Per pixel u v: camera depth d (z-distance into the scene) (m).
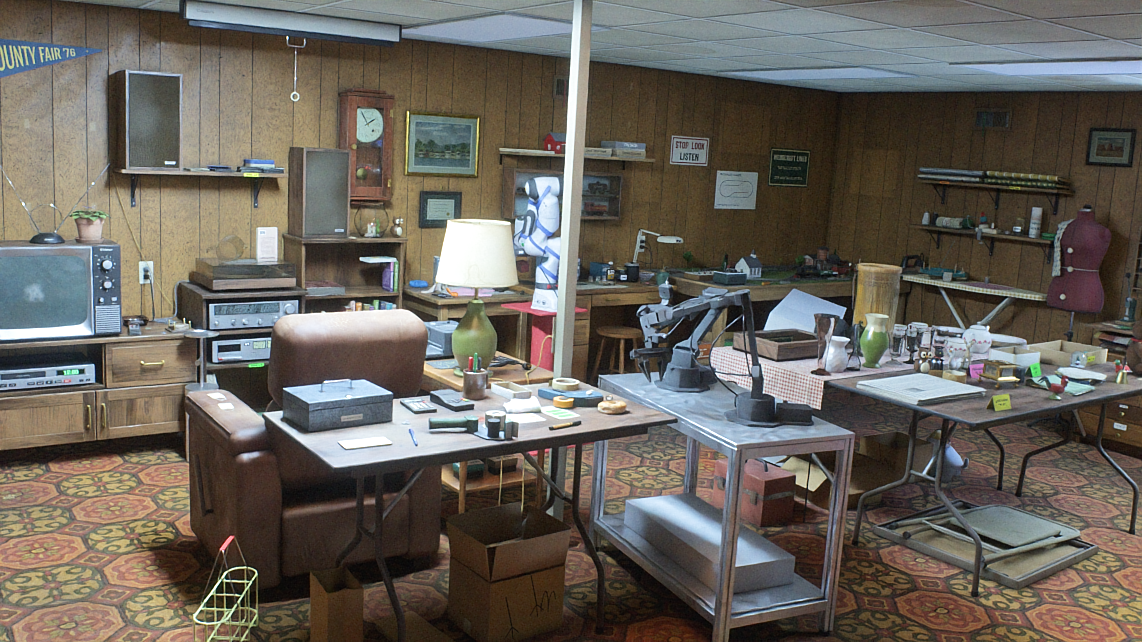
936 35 4.292
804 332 4.744
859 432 6.125
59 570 3.575
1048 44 4.322
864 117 7.841
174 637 3.161
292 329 3.239
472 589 3.274
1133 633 3.560
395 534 3.655
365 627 3.317
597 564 3.362
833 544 3.375
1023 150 6.767
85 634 3.135
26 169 4.752
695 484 4.222
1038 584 3.965
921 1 3.466
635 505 3.915
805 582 3.521
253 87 5.324
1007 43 4.397
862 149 7.875
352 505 3.537
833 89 7.814
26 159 4.744
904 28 4.149
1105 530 4.619
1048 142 6.616
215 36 5.163
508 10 4.366
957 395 3.870
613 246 6.937
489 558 3.484
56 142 4.809
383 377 3.447
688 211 7.286
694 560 3.514
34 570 3.559
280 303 5.156
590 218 6.619
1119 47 4.237
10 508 4.115
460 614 3.347
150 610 3.328
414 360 3.493
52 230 4.866
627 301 6.407
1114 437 5.932
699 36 4.920
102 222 4.641
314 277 5.688
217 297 4.923
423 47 5.859
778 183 7.781
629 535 3.871
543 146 6.464
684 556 3.574
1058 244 6.207
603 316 6.928
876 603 3.723
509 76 6.229
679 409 3.508
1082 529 4.619
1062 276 6.237
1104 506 4.964
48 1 4.680
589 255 6.830
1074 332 6.541
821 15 3.963
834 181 8.123
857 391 3.952
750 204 7.642
